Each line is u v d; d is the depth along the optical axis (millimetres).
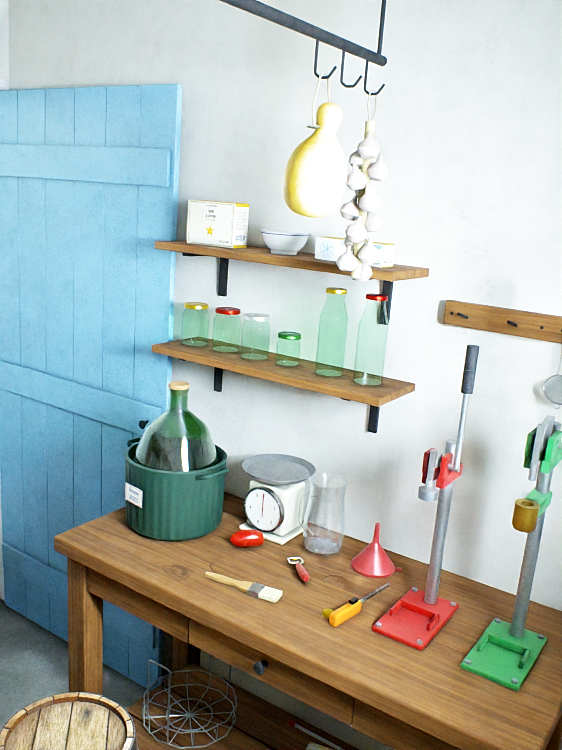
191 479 1912
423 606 1709
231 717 2204
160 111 2126
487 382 1780
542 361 1696
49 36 2444
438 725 1353
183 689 2313
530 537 1553
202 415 2333
